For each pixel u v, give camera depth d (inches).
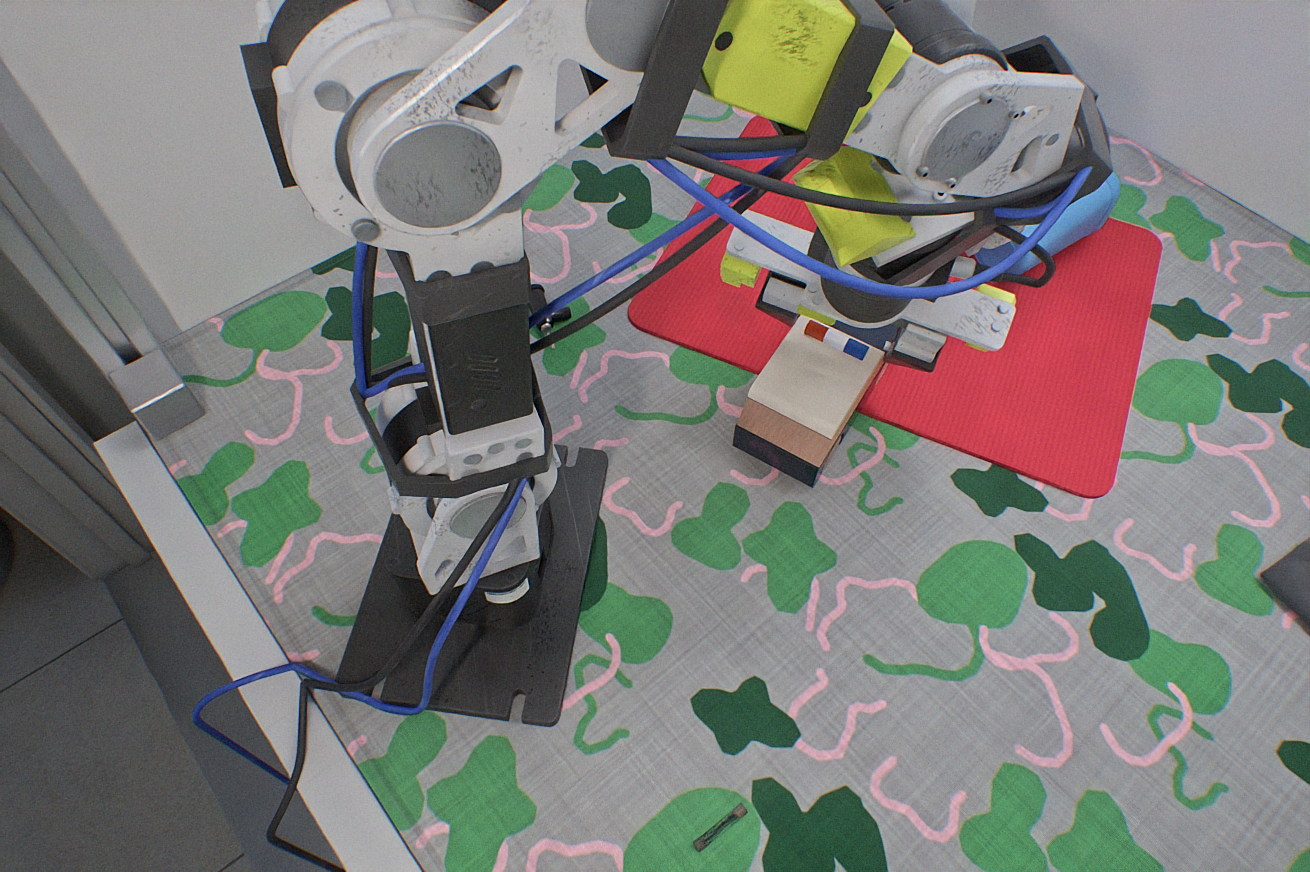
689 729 19.23
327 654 19.99
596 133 30.33
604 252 27.19
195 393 23.92
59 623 49.42
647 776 18.67
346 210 10.31
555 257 27.02
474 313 12.21
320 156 9.62
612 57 9.46
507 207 11.09
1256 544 22.04
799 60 10.86
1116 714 19.61
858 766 18.88
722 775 18.71
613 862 17.74
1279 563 21.28
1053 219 13.45
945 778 18.78
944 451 23.39
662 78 9.71
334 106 9.13
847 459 23.18
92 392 49.25
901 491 22.68
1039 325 25.69
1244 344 25.67
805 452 21.44
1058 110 13.14
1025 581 21.35
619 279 26.57
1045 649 20.41
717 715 19.41
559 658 19.67
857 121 12.10
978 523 22.21
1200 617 20.93
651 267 26.88
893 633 20.55
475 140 9.64
